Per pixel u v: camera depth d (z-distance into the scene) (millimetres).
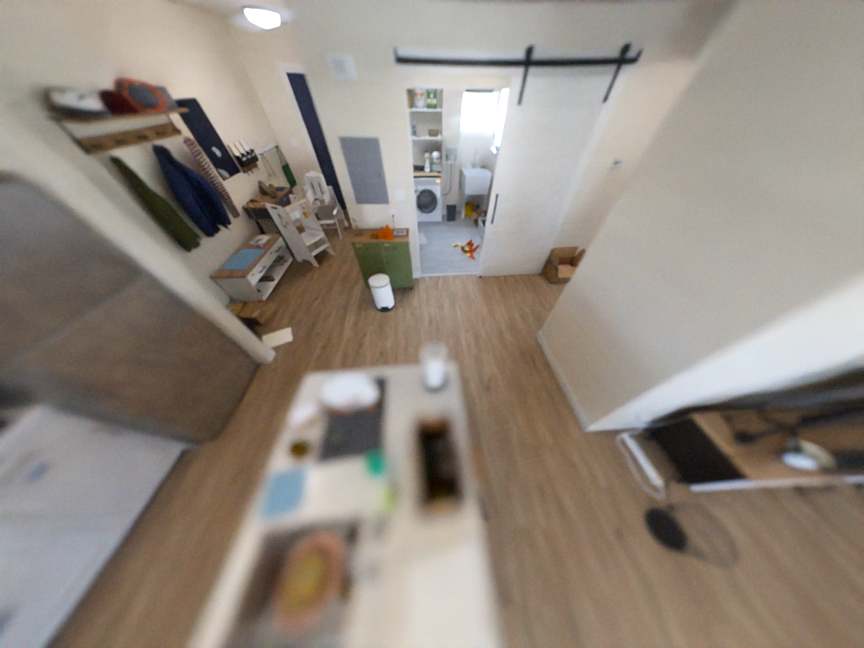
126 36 2249
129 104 2032
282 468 1019
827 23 835
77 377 1228
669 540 1563
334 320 2885
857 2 790
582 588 1410
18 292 1095
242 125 3461
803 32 877
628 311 1526
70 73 1881
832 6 829
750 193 985
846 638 1364
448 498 791
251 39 3486
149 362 1499
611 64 2049
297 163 4537
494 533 1552
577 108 2219
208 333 1871
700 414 1589
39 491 1221
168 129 2454
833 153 815
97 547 1398
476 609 760
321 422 1151
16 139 1106
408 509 925
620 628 1325
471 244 4022
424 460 994
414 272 3479
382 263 2908
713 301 1103
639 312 1452
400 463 1032
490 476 1765
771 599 1431
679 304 1237
